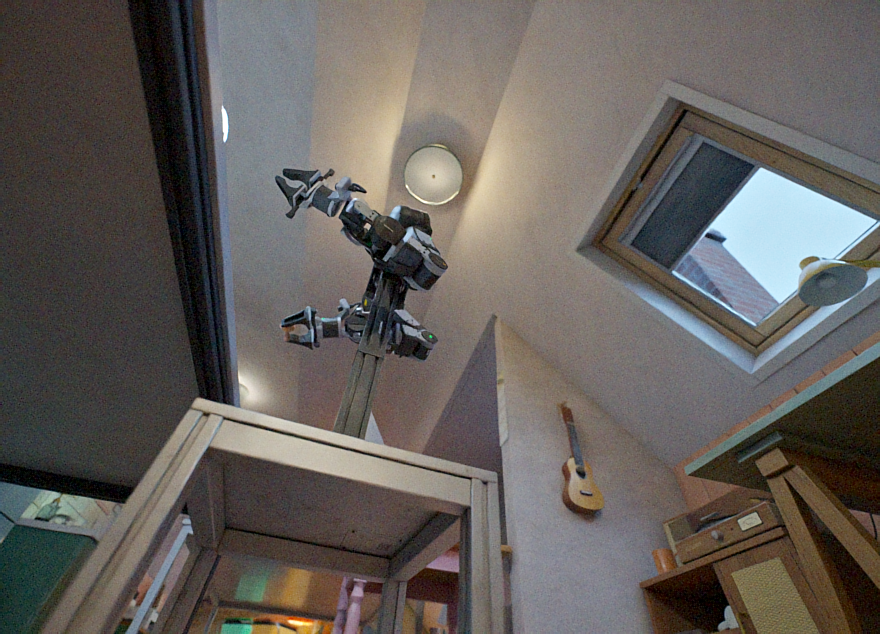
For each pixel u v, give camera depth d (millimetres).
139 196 519
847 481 911
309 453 453
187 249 536
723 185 1667
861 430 888
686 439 1926
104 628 300
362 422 728
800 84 1267
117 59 411
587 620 1390
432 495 473
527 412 2038
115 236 566
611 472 1906
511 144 2092
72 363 783
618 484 1865
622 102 1649
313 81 1723
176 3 352
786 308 1635
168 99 398
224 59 1683
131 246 576
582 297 2087
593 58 1673
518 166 2105
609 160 1763
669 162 1755
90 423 945
